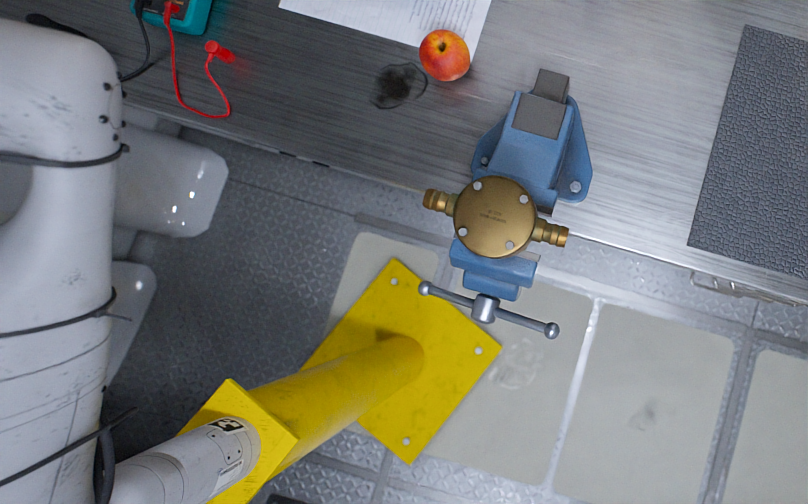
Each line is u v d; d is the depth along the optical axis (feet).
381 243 5.517
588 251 5.546
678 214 2.631
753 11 2.761
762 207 2.631
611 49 2.725
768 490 5.288
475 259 2.153
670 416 5.359
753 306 5.506
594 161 2.656
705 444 5.332
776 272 2.604
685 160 2.663
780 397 5.397
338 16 2.722
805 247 2.611
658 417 5.356
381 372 4.171
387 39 2.712
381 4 2.733
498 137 2.602
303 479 5.238
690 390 5.392
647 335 5.449
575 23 2.738
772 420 5.369
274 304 5.433
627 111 2.688
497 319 5.444
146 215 5.213
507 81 2.697
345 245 5.515
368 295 5.412
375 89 2.681
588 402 5.362
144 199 5.173
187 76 2.674
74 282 1.421
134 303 5.384
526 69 2.706
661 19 2.748
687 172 2.656
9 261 1.355
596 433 5.328
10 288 1.357
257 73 2.681
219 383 5.333
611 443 5.319
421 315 5.396
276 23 2.713
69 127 1.287
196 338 5.381
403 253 5.509
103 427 1.625
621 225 2.620
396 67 2.696
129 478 2.020
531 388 5.370
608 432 5.331
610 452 5.309
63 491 1.631
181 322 5.397
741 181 2.645
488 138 2.601
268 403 2.740
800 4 2.769
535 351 5.413
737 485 5.290
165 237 5.495
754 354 5.452
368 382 3.878
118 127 1.424
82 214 1.376
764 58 2.722
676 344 5.443
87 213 1.385
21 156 1.279
